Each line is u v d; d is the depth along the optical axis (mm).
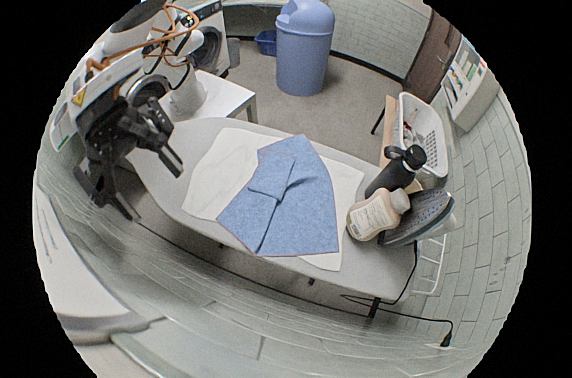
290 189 600
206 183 604
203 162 624
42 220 79
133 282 212
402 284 528
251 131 660
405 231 428
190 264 746
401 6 844
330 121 1747
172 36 191
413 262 547
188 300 283
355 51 1895
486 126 491
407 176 407
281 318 444
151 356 86
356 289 529
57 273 62
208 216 576
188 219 573
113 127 159
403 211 435
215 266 1241
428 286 780
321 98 1833
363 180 619
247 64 1997
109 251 258
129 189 1529
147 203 1496
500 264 325
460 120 657
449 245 730
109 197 159
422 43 1202
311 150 640
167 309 199
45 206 110
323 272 540
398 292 521
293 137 653
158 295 228
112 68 94
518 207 262
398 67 1806
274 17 1715
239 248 556
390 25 1255
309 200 593
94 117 125
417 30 1086
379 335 508
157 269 371
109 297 115
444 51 783
